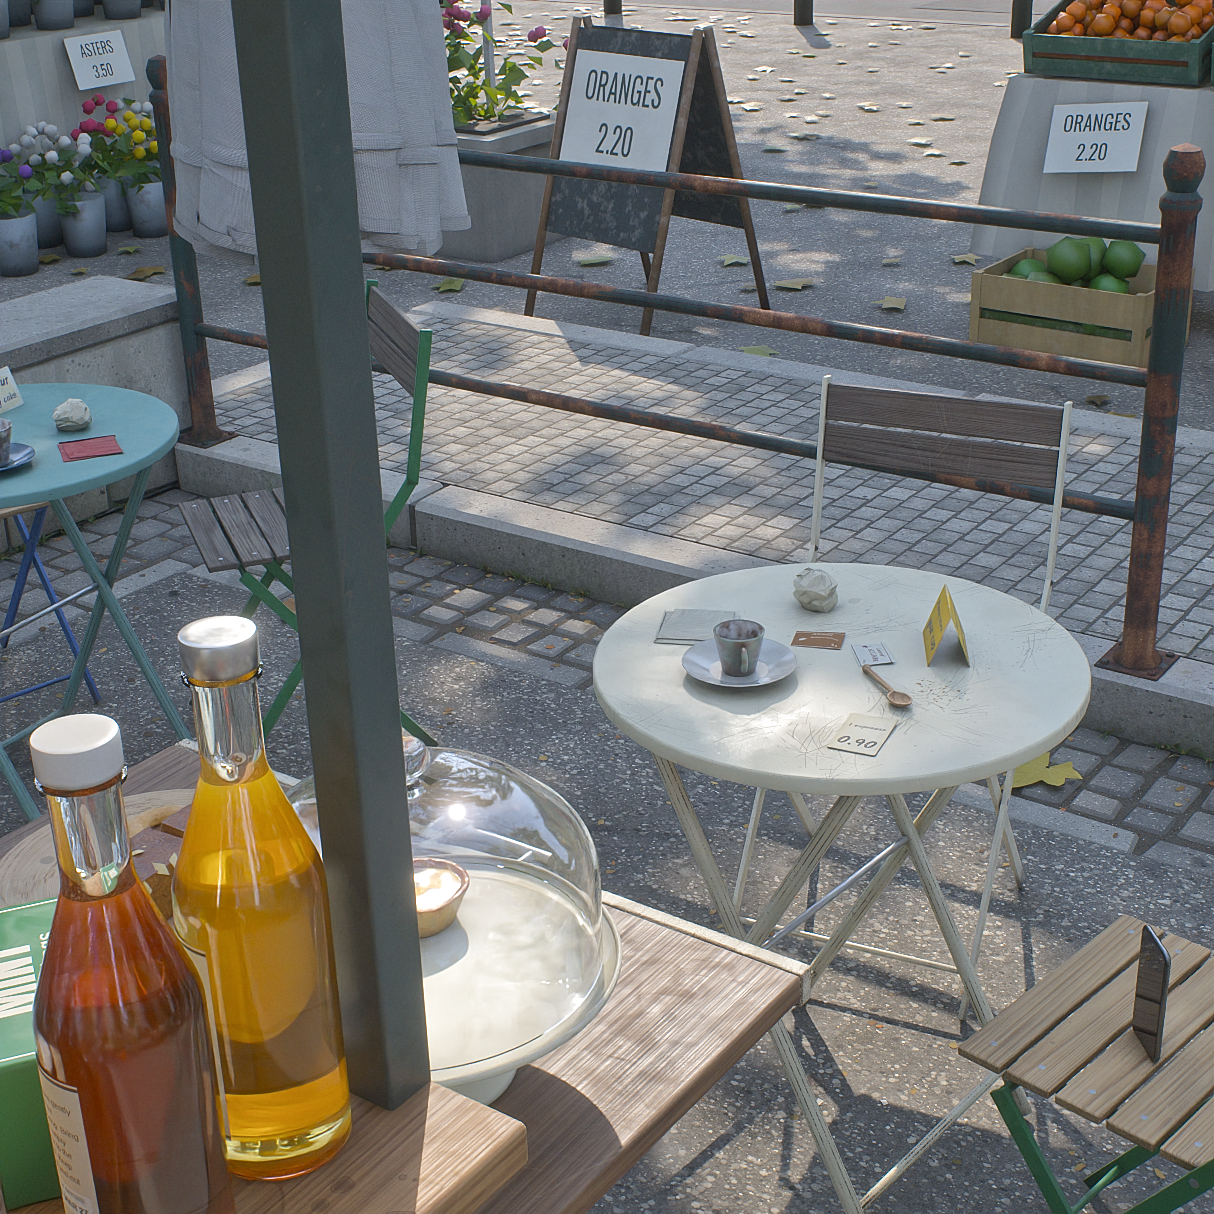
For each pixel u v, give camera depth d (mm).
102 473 2984
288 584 3771
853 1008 2846
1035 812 3353
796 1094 2323
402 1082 879
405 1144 857
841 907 3094
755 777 2057
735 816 3368
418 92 2378
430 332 3286
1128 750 3553
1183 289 3289
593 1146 1210
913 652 2311
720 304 3876
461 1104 881
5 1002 837
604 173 3918
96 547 4624
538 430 4966
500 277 4177
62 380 4627
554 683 3872
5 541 4588
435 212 2439
